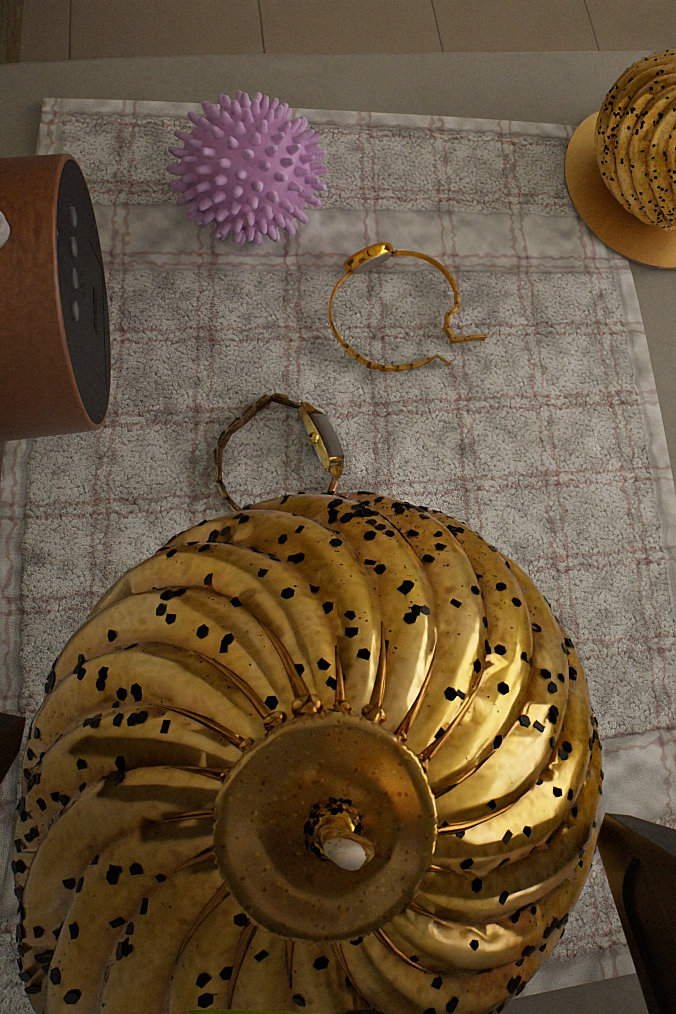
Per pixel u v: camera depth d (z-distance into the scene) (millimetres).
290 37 1500
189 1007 99
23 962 111
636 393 419
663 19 1758
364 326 395
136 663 114
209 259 389
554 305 426
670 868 108
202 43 1449
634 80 411
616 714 357
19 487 331
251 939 98
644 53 515
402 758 99
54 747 112
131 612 122
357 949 101
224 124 353
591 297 433
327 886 93
